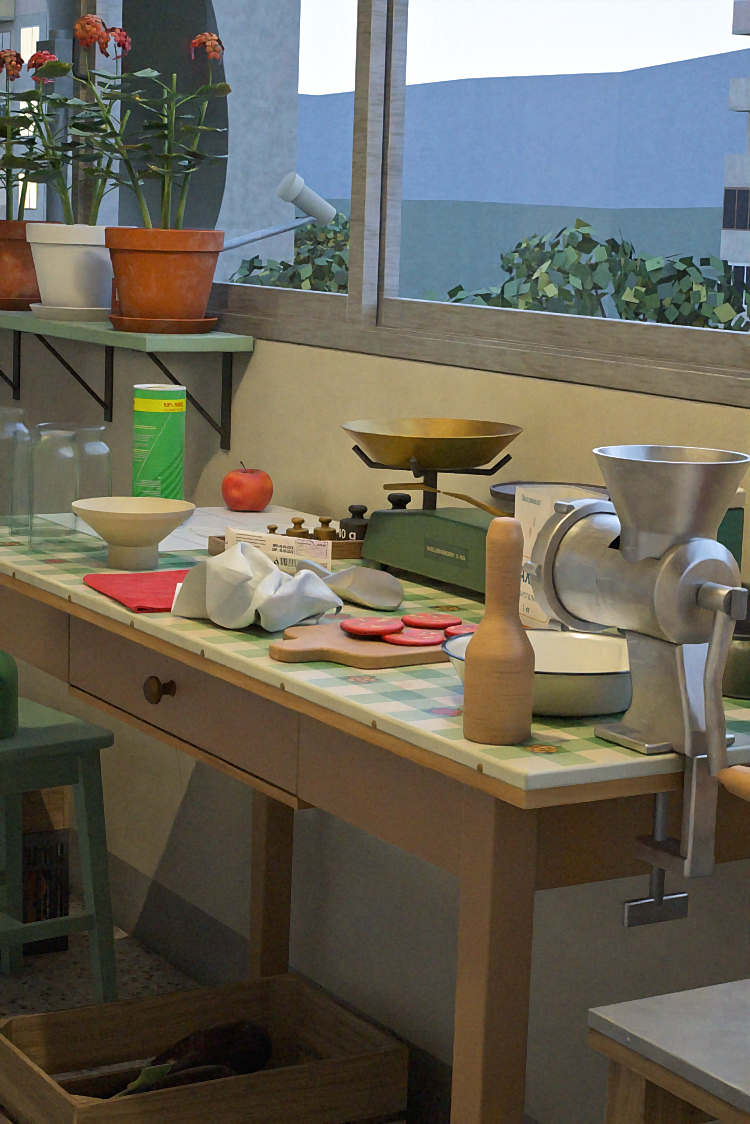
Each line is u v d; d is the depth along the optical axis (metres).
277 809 3.075
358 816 2.002
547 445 2.619
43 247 3.464
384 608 2.340
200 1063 2.829
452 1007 2.859
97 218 3.503
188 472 3.436
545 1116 2.690
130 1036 2.903
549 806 1.827
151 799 3.611
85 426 3.764
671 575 1.735
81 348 3.762
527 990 1.831
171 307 3.221
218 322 3.369
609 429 2.514
